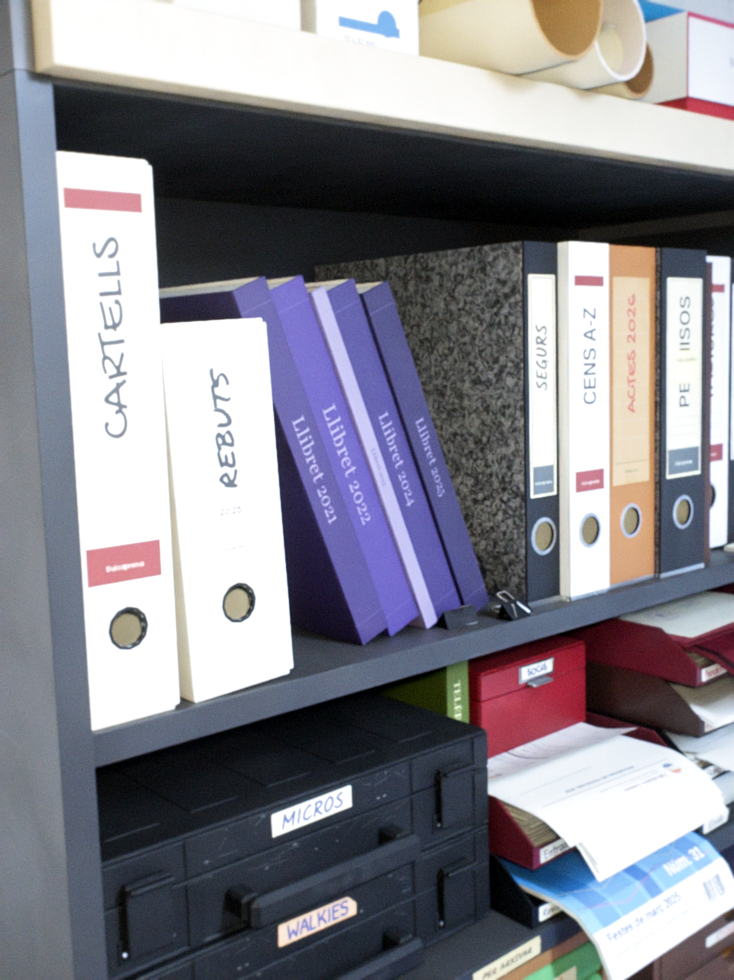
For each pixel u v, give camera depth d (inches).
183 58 25.74
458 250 38.94
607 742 45.59
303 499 32.44
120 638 30.44
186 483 28.20
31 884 28.13
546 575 38.76
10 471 26.44
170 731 28.18
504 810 39.48
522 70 32.60
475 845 39.00
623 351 40.22
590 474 39.18
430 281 40.14
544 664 45.83
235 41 26.63
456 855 38.46
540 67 32.40
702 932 46.76
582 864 41.69
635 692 47.18
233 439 29.04
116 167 26.29
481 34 31.70
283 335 31.16
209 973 31.84
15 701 27.68
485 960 37.07
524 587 38.24
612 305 39.61
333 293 32.43
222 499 28.95
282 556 30.41
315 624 35.57
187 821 32.01
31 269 24.62
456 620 35.91
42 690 26.34
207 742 38.39
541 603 38.67
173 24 25.50
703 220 53.68
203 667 28.98
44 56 24.03
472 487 39.62
